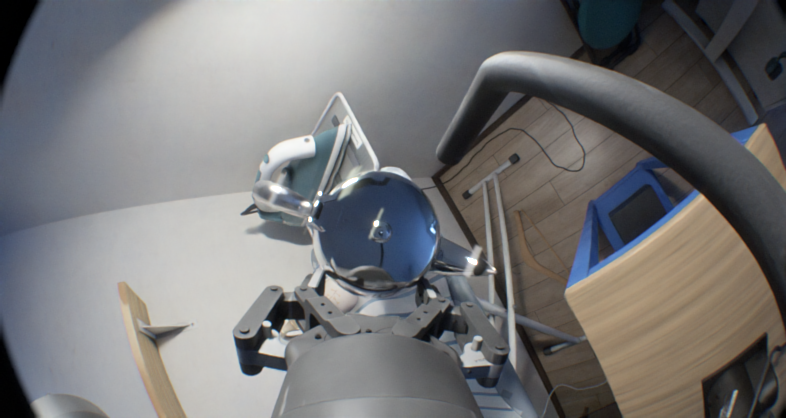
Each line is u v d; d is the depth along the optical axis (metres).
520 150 1.082
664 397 0.133
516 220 1.126
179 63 0.258
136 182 0.365
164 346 0.332
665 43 0.537
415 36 0.481
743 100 0.306
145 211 0.426
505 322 1.107
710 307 0.113
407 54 0.522
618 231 0.658
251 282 0.553
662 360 0.145
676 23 0.460
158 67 0.234
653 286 0.159
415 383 0.060
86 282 0.239
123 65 0.179
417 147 0.973
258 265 0.588
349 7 0.351
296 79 0.441
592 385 0.906
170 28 0.199
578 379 0.960
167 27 0.194
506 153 1.127
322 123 0.542
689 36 0.437
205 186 0.537
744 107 0.310
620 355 0.179
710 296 0.114
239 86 0.376
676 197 0.648
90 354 0.177
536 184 1.056
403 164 1.049
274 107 0.472
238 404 0.375
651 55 0.603
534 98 0.996
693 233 0.131
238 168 0.563
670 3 0.422
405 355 0.071
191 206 0.528
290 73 0.420
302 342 0.103
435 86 0.680
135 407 0.203
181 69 0.269
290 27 0.332
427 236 0.182
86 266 0.251
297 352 0.095
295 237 0.701
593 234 0.391
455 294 0.349
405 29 0.452
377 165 0.440
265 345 0.101
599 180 0.871
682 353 0.129
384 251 0.175
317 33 0.371
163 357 0.318
